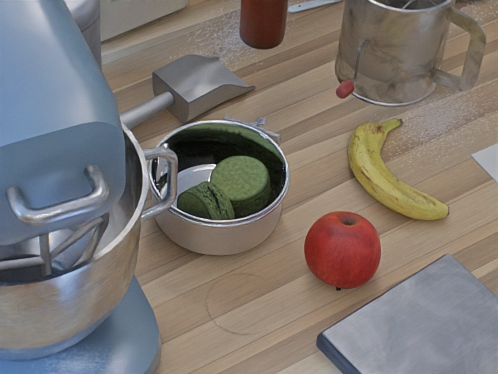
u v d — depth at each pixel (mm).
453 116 1400
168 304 1199
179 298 1205
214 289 1215
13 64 877
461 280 1206
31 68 876
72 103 860
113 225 1135
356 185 1320
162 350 1163
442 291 1195
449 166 1347
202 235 1215
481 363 1142
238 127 1286
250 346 1172
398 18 1314
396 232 1279
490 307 1186
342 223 1202
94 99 867
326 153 1349
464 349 1151
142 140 1344
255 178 1270
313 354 1171
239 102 1393
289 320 1195
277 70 1433
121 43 1447
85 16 1230
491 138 1380
